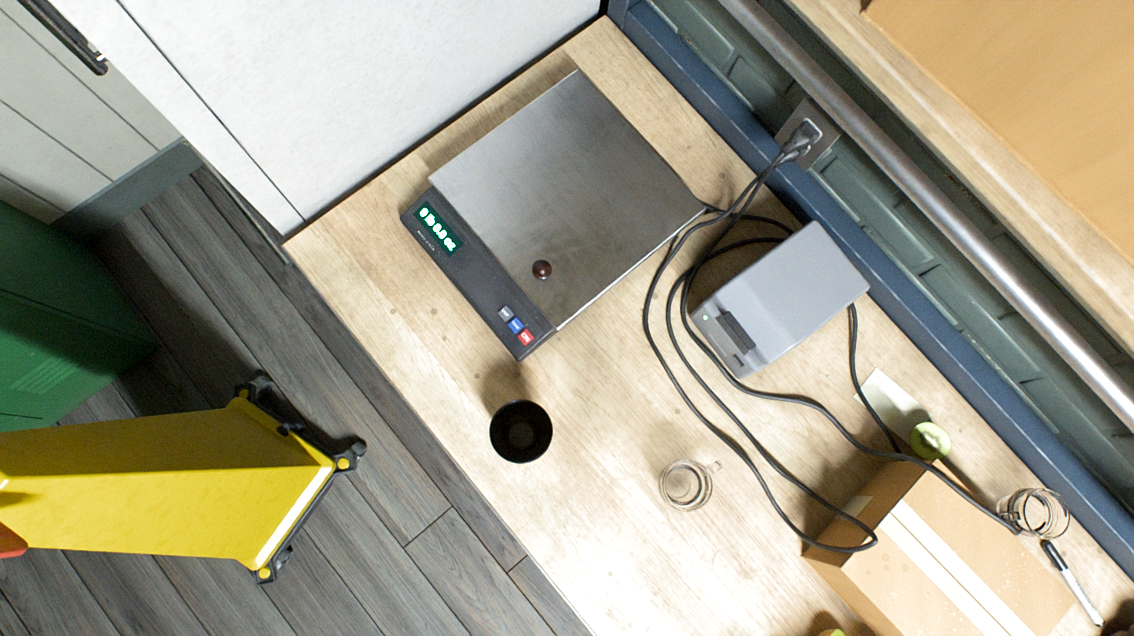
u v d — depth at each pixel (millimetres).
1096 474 1002
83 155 1672
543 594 1802
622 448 1007
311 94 847
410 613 1770
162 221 1951
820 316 927
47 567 1734
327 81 848
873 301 1084
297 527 1714
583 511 983
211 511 1308
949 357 1025
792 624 969
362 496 1828
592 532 978
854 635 971
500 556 1815
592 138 1035
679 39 1106
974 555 878
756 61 1009
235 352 1884
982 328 994
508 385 1015
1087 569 1014
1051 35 379
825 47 889
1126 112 376
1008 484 1034
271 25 713
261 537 1596
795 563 987
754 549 988
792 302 928
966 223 647
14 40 1330
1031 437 1000
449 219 1013
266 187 941
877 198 999
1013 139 444
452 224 1012
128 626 1717
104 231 1932
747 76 1046
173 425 1311
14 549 762
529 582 1806
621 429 1013
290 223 1061
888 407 1046
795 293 932
